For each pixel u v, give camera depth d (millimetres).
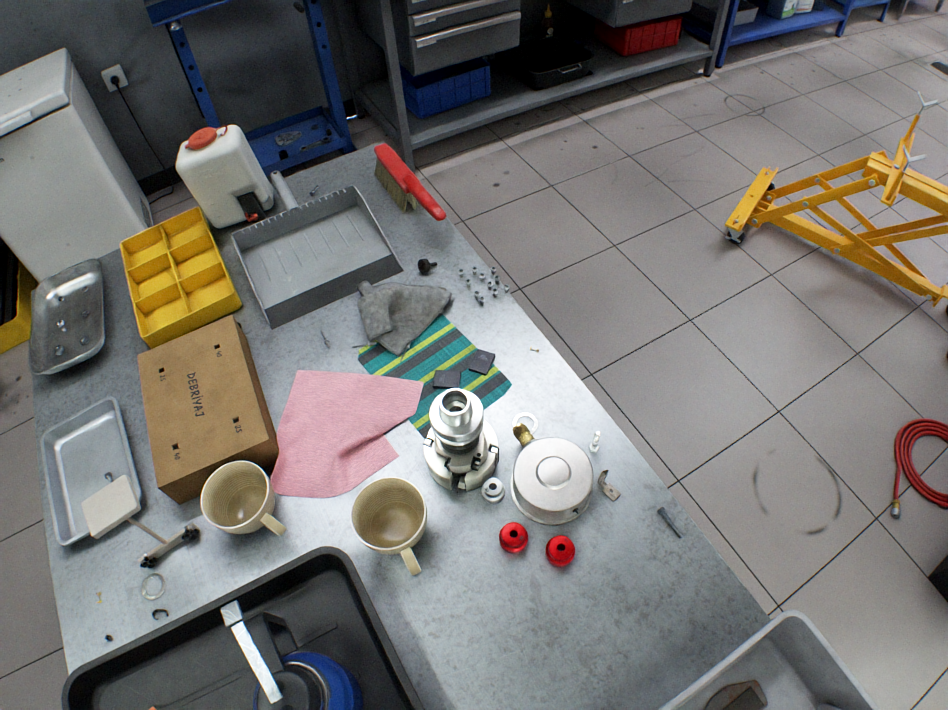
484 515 708
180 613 635
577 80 2685
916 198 1749
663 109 2825
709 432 1736
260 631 510
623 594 645
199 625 605
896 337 1933
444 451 690
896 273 1990
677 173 2499
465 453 686
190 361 786
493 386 818
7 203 1694
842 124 2776
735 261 2167
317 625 627
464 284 938
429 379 828
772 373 1857
